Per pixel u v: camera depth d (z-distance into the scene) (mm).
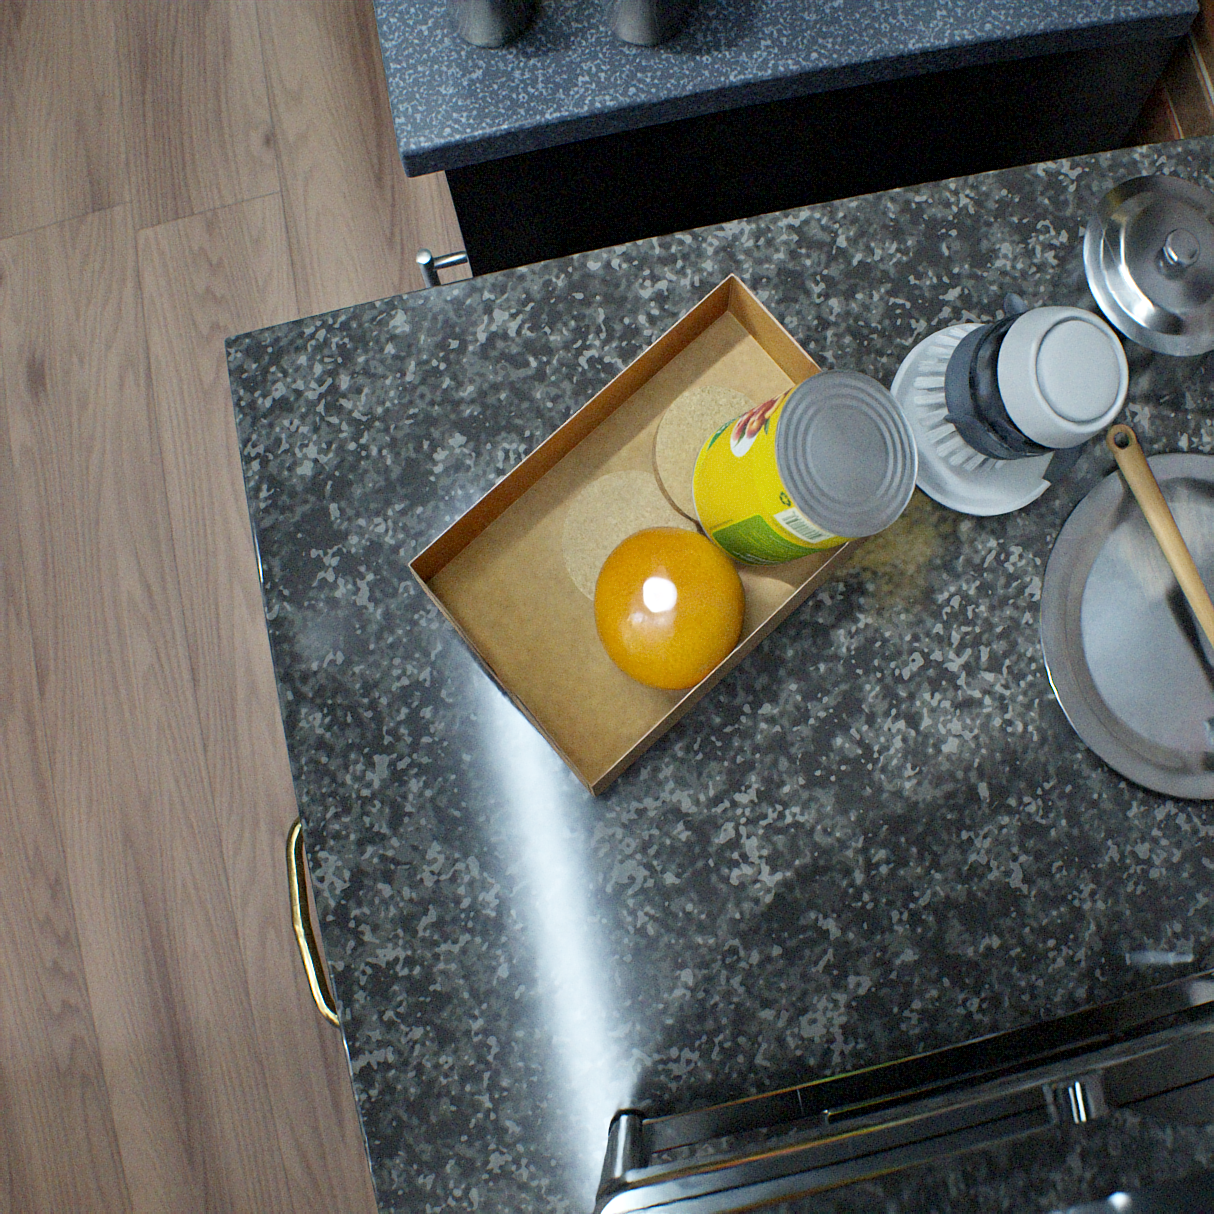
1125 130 1122
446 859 850
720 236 909
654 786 855
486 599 870
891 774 855
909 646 867
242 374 898
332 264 1818
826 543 788
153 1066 1663
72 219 1835
